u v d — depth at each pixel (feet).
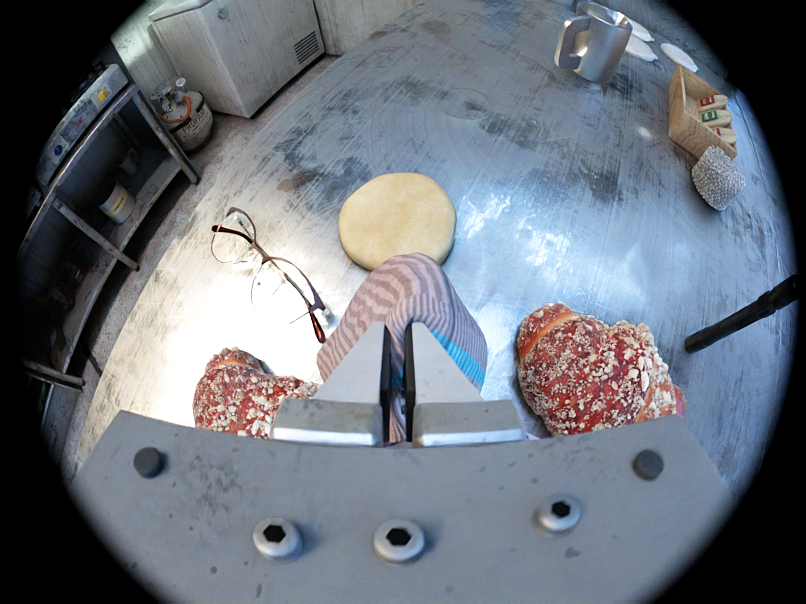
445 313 0.382
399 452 0.167
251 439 0.167
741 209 0.870
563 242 0.843
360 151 0.982
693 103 1.073
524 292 0.802
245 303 0.830
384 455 0.165
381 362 0.295
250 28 3.941
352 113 1.051
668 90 1.123
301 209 0.919
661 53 1.283
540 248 0.840
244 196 0.954
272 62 4.841
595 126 1.000
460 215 0.883
